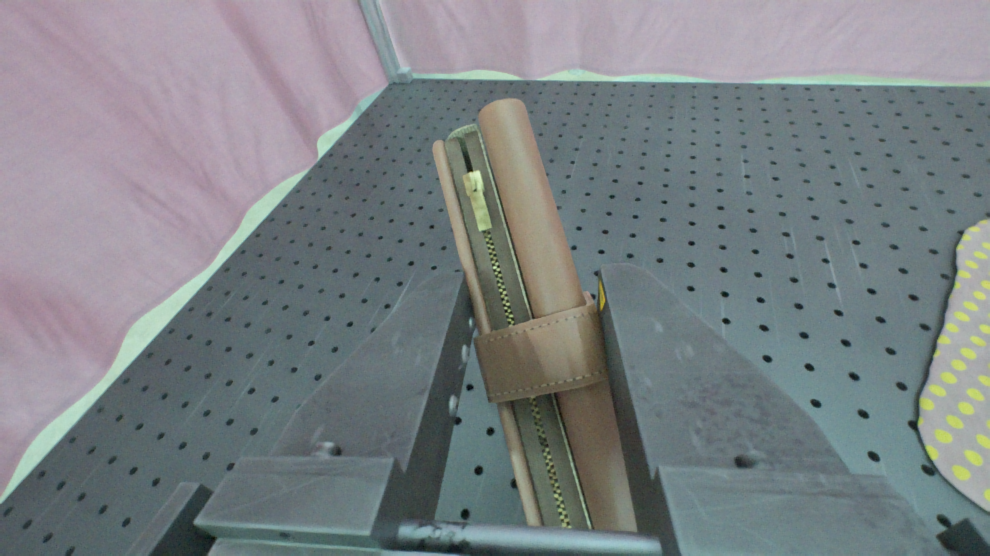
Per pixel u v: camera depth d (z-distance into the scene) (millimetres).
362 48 527
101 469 266
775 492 54
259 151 422
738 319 268
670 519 54
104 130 291
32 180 262
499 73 2484
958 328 240
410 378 90
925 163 334
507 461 233
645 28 452
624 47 472
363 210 403
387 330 107
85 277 306
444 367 99
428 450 84
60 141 267
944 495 194
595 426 108
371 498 61
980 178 315
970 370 224
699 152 385
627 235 331
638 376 82
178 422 280
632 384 80
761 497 54
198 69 348
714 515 53
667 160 385
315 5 457
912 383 228
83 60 278
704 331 90
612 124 437
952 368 226
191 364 311
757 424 70
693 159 380
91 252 302
